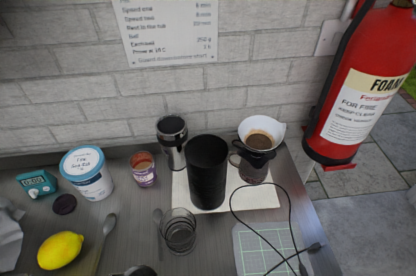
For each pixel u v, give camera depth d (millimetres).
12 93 614
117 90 643
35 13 492
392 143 2027
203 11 522
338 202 1684
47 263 550
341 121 597
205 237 638
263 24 561
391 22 455
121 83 629
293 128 830
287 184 738
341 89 555
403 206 1658
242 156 685
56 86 614
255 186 734
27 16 495
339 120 599
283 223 655
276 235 634
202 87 667
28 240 639
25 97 627
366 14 490
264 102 731
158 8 508
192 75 637
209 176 560
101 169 644
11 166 781
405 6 450
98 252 607
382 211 1636
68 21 509
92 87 628
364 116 569
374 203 1675
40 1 478
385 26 456
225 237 637
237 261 594
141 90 652
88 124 715
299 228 645
